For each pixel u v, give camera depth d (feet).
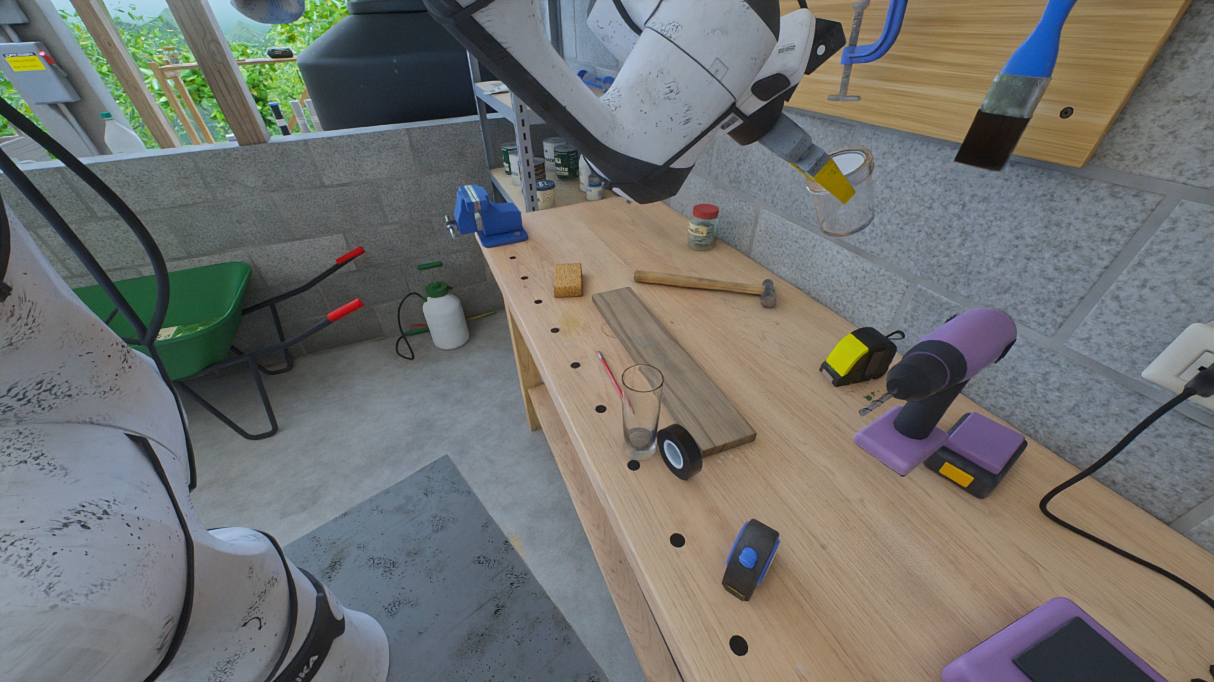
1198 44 1.359
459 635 1.577
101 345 0.761
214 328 5.034
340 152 6.058
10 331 0.585
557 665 1.494
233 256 6.300
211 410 5.630
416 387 6.799
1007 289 1.993
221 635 0.923
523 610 1.635
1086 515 1.733
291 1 3.922
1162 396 1.631
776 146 1.507
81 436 0.729
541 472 5.471
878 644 1.413
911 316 2.444
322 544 1.868
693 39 1.017
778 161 3.044
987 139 1.667
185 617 0.731
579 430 2.172
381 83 6.310
